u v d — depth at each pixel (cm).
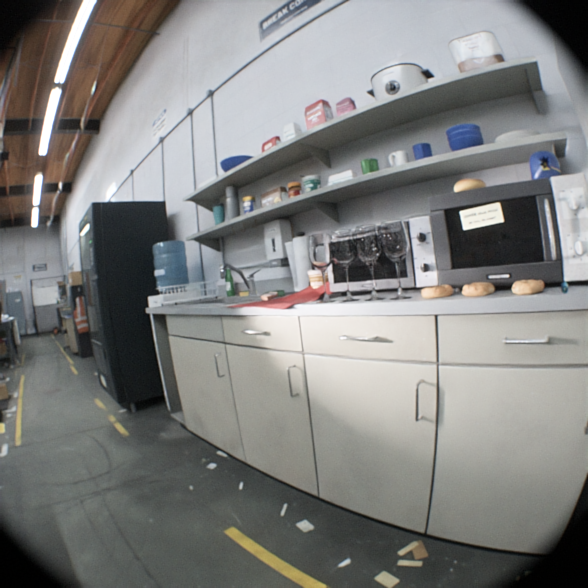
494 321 67.3
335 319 102.5
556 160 63.6
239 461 170.7
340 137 150.4
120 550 90.4
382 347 91.3
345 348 100.9
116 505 122.9
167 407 267.5
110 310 246.5
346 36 145.1
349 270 116.7
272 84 190.9
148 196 349.0
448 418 77.4
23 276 1062.0
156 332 219.4
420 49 118.4
